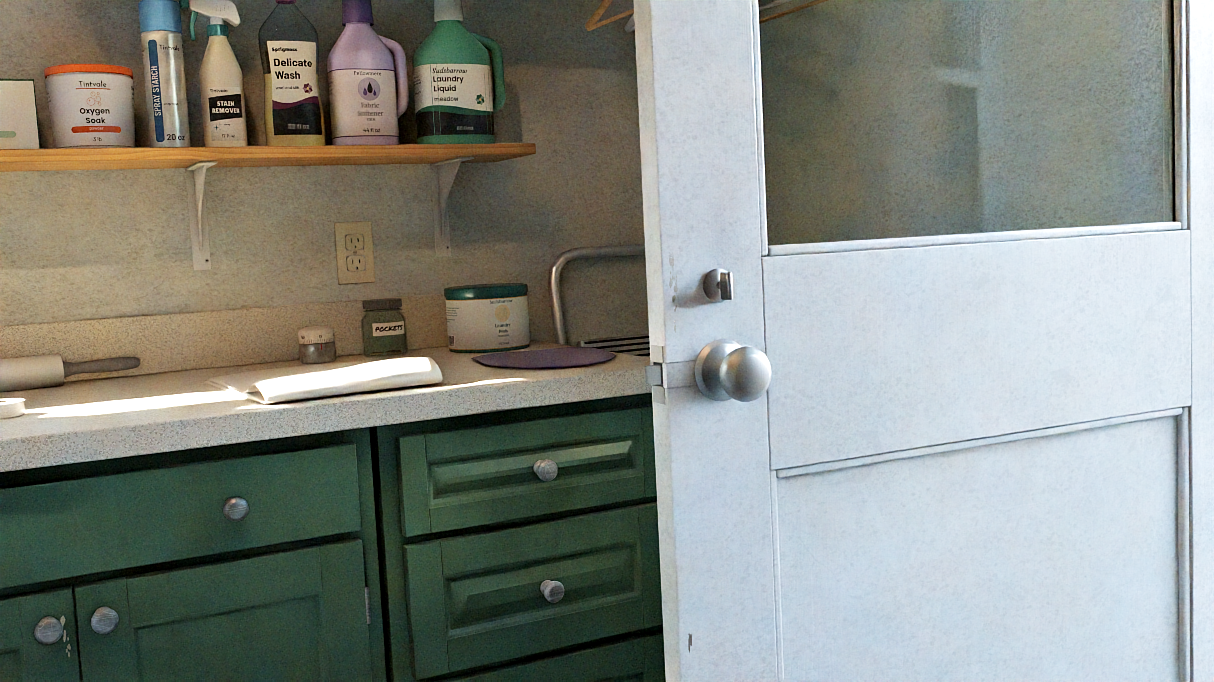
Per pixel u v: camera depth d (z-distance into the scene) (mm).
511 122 2262
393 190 2163
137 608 1432
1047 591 1385
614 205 2374
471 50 2057
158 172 1976
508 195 2268
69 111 1770
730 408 1169
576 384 1650
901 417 1262
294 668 1527
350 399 1514
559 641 1699
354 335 2125
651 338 1159
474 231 2240
